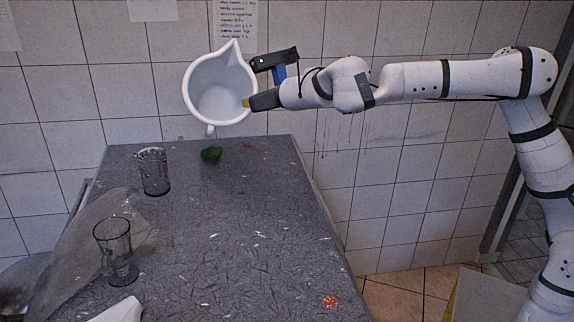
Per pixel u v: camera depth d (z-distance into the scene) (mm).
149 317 843
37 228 1598
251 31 1359
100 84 1353
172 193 1217
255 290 913
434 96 737
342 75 723
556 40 1616
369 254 2068
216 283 926
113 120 1428
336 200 1831
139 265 965
